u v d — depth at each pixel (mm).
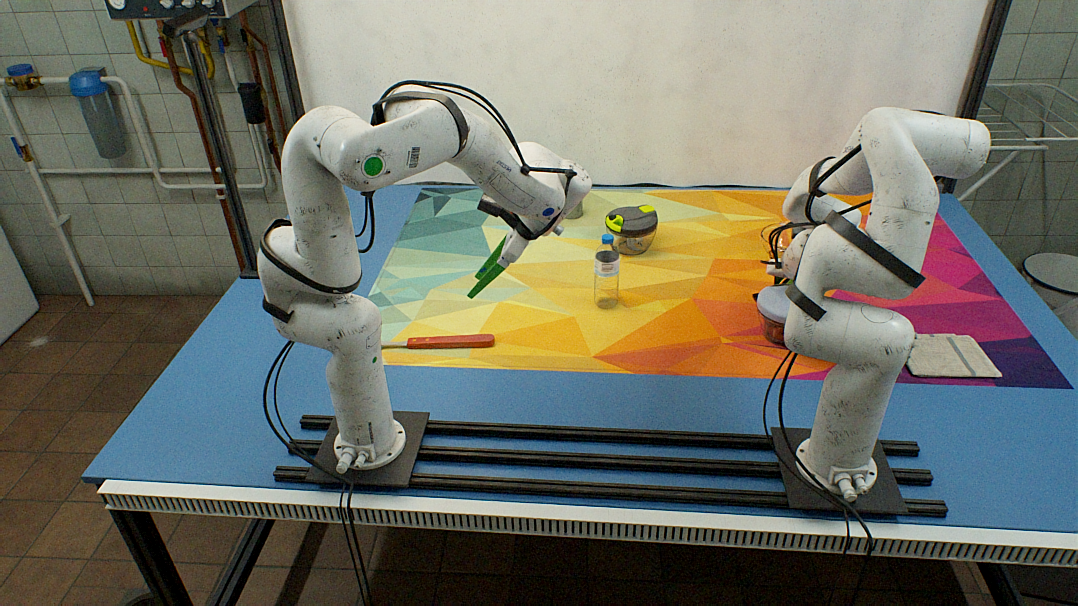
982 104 2597
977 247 1853
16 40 2728
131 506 1313
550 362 1542
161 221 3116
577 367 1525
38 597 2055
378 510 1250
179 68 2659
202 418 1444
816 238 1081
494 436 1364
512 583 2031
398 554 2123
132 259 3235
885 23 1913
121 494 1296
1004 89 2563
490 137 1134
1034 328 1571
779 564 2044
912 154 1018
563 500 1237
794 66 1988
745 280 1770
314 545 2162
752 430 1355
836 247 1061
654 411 1407
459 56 2075
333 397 1226
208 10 2323
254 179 2973
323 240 1050
